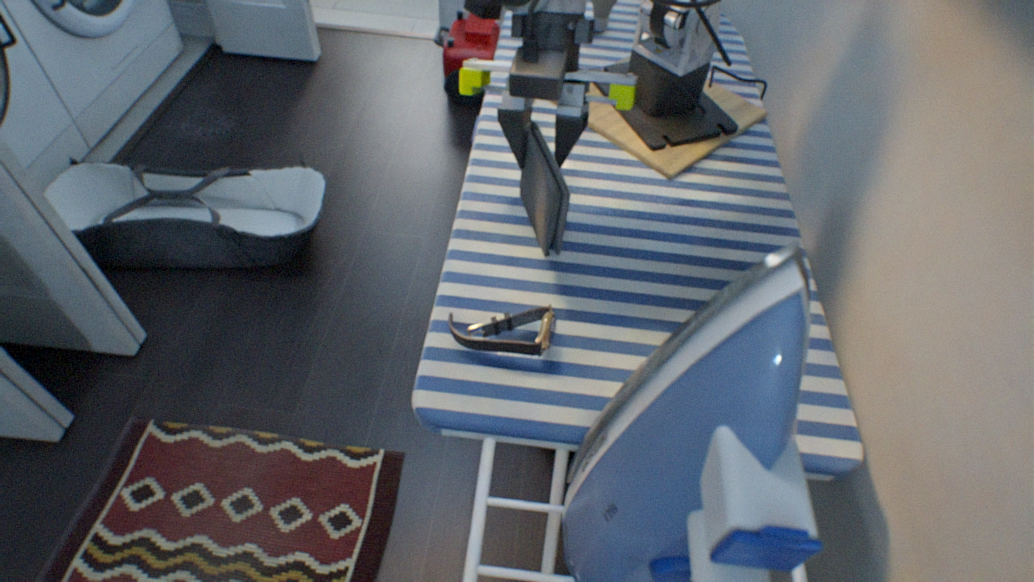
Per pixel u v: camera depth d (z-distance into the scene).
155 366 1.510
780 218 0.664
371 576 1.217
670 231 0.640
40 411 1.290
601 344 0.539
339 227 1.864
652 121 0.738
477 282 0.578
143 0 2.170
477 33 2.182
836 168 0.683
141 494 1.296
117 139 2.075
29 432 1.320
